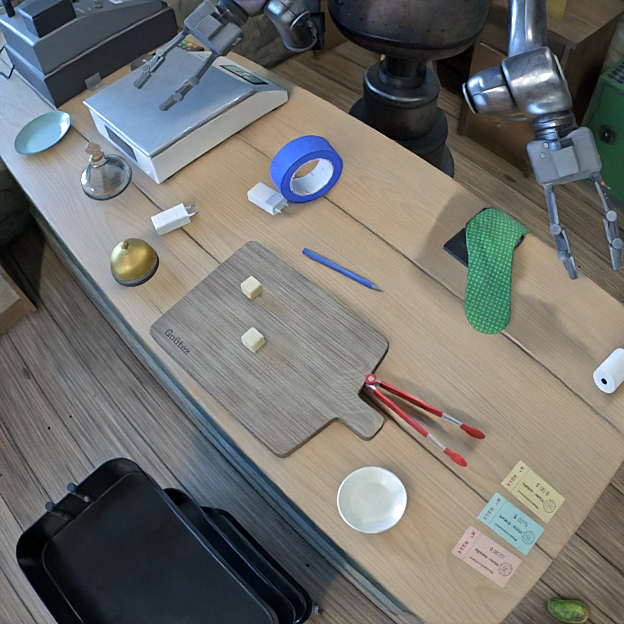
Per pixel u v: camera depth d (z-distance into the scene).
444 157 1.597
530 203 2.103
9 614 1.353
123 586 0.831
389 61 1.262
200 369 0.757
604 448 0.688
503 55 1.808
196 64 1.012
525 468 0.681
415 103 1.298
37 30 0.960
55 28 0.991
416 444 0.712
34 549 0.831
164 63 1.024
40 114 1.129
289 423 0.713
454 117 2.388
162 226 0.892
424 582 0.617
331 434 0.724
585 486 0.663
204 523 1.166
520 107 0.636
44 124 1.096
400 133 1.391
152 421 1.700
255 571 1.025
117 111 0.948
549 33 1.540
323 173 0.915
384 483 0.680
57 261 2.050
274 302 0.808
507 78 0.614
